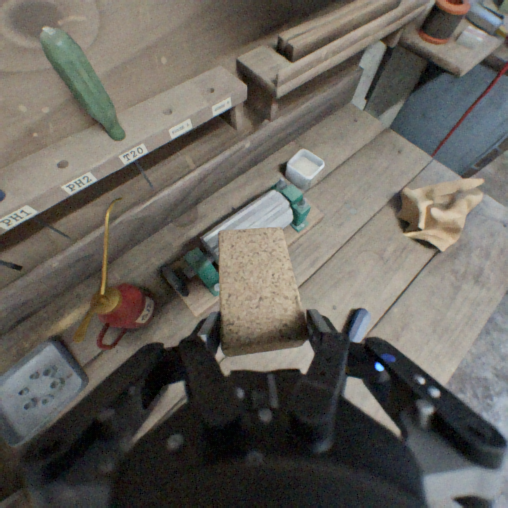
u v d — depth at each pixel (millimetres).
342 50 350
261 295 163
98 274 456
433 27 559
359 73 606
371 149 625
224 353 150
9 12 178
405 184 588
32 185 234
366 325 423
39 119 234
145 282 455
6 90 205
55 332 412
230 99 309
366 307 462
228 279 169
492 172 1821
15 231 295
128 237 444
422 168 612
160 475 53
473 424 62
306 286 471
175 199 460
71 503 59
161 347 108
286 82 316
